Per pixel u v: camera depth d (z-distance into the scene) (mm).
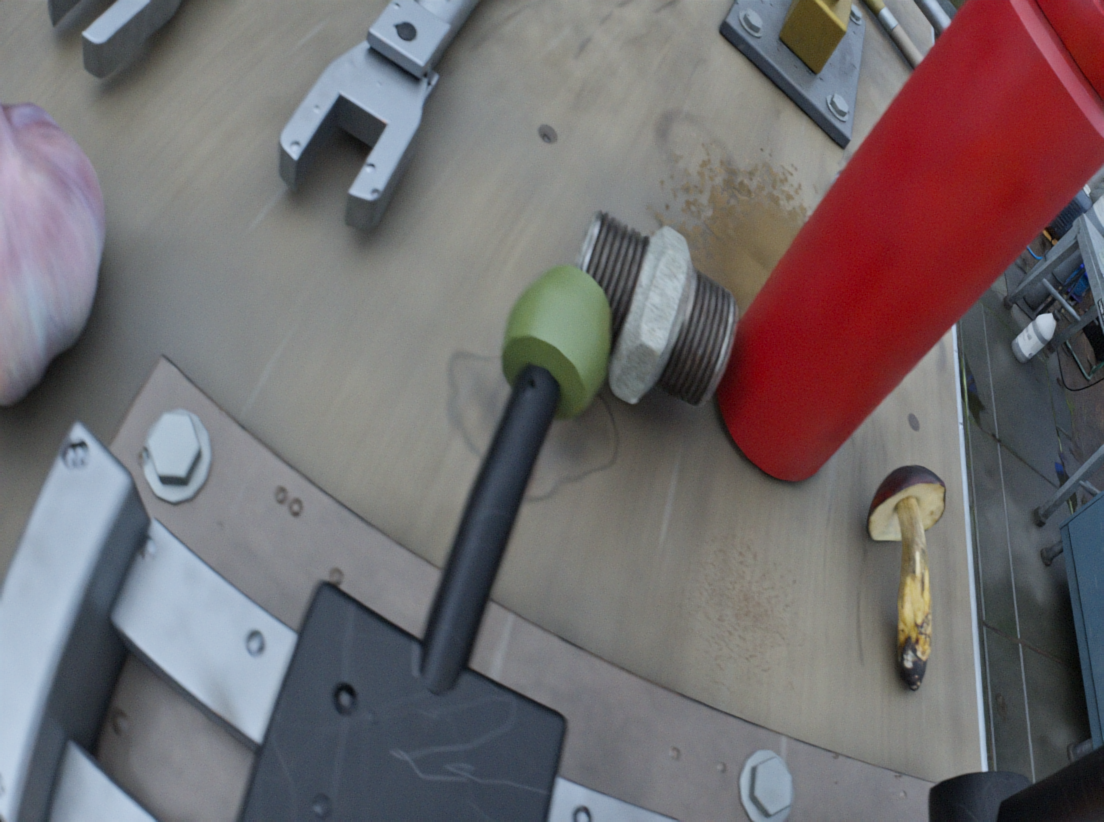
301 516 92
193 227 90
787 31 362
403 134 141
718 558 189
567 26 238
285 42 127
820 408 199
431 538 123
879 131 173
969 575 285
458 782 67
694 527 187
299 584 87
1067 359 3087
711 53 318
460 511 132
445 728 69
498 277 168
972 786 151
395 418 126
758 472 218
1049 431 2529
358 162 140
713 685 167
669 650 162
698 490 195
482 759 71
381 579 103
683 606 172
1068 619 1978
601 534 162
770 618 194
